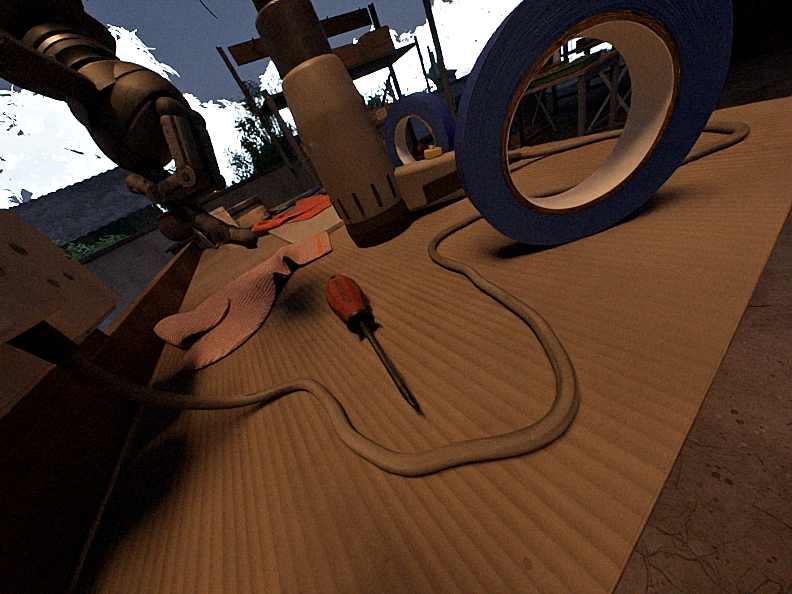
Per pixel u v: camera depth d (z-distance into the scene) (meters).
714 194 0.144
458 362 0.123
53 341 0.096
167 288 0.438
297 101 0.219
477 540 0.073
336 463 0.107
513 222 0.152
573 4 0.100
